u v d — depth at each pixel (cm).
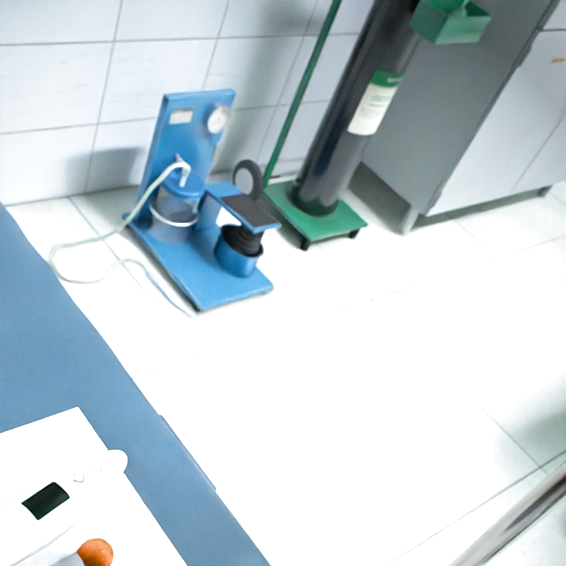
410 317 196.8
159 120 166.5
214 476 144.9
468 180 210.6
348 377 174.5
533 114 203.1
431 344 191.7
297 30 192.4
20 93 159.2
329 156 191.5
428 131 203.5
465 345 195.5
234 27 179.5
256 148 218.9
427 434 169.3
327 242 209.0
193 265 180.7
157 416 58.6
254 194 204.4
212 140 179.7
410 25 160.4
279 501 145.3
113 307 167.9
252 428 155.8
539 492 65.0
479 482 164.0
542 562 153.9
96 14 155.5
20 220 178.5
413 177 211.6
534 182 239.6
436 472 162.3
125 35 163.5
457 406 178.6
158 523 51.6
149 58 171.9
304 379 169.9
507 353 198.4
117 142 185.7
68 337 60.5
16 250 65.8
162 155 173.7
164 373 159.0
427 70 198.3
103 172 190.6
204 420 153.5
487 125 192.7
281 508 144.4
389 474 158.1
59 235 178.9
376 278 204.2
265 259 195.7
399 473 159.0
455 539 151.5
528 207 257.8
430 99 200.2
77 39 157.3
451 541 150.8
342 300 193.3
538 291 223.4
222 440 151.4
